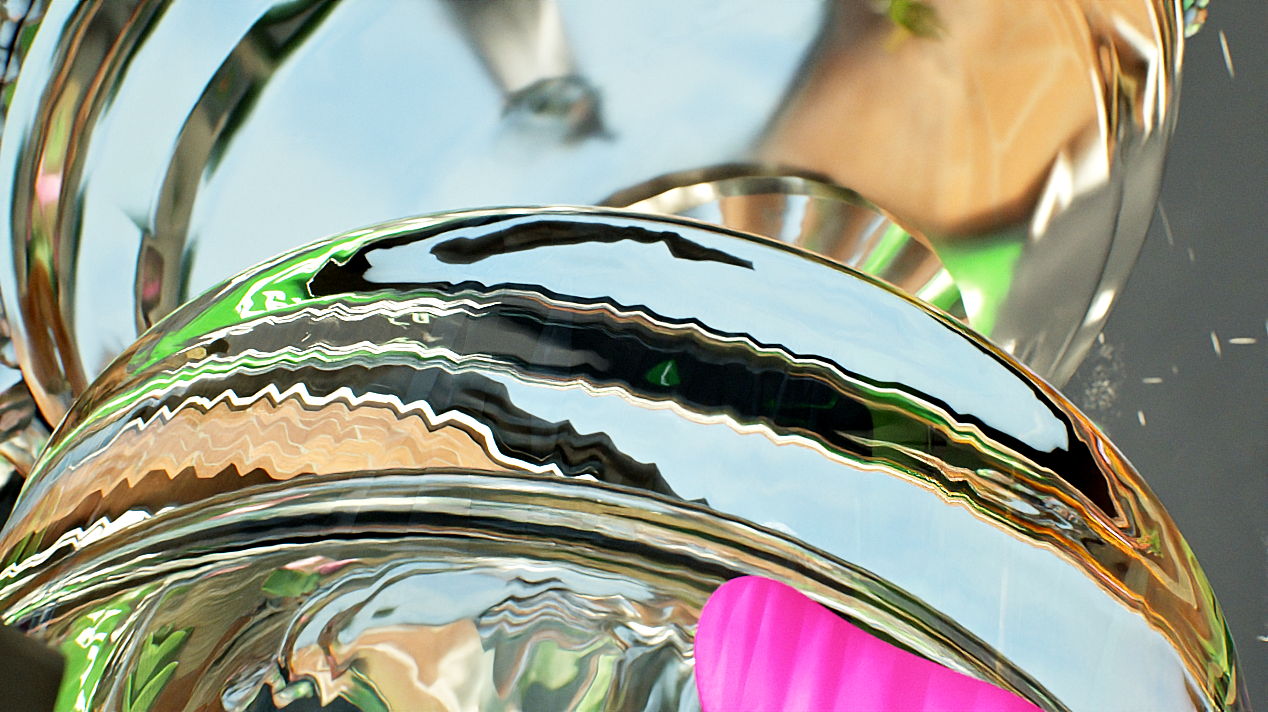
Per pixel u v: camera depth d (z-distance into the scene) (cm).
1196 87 44.7
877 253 22.8
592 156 22.4
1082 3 24.0
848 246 22.6
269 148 22.6
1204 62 44.8
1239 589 40.6
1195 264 43.4
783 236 22.5
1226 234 43.3
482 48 22.3
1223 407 42.0
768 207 22.3
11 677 5.4
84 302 23.7
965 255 23.6
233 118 22.7
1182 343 42.9
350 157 22.5
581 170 22.4
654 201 22.3
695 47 22.4
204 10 22.6
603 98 22.3
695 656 8.6
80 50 23.1
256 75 22.6
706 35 22.4
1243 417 41.7
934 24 23.0
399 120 22.4
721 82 22.4
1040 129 23.8
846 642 8.8
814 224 22.5
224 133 22.7
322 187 22.6
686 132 22.4
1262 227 43.0
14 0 23.5
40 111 23.5
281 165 22.7
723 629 8.7
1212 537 41.2
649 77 22.3
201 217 23.0
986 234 23.7
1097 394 43.3
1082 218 24.6
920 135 23.1
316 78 22.4
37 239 23.9
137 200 23.2
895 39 22.9
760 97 22.5
